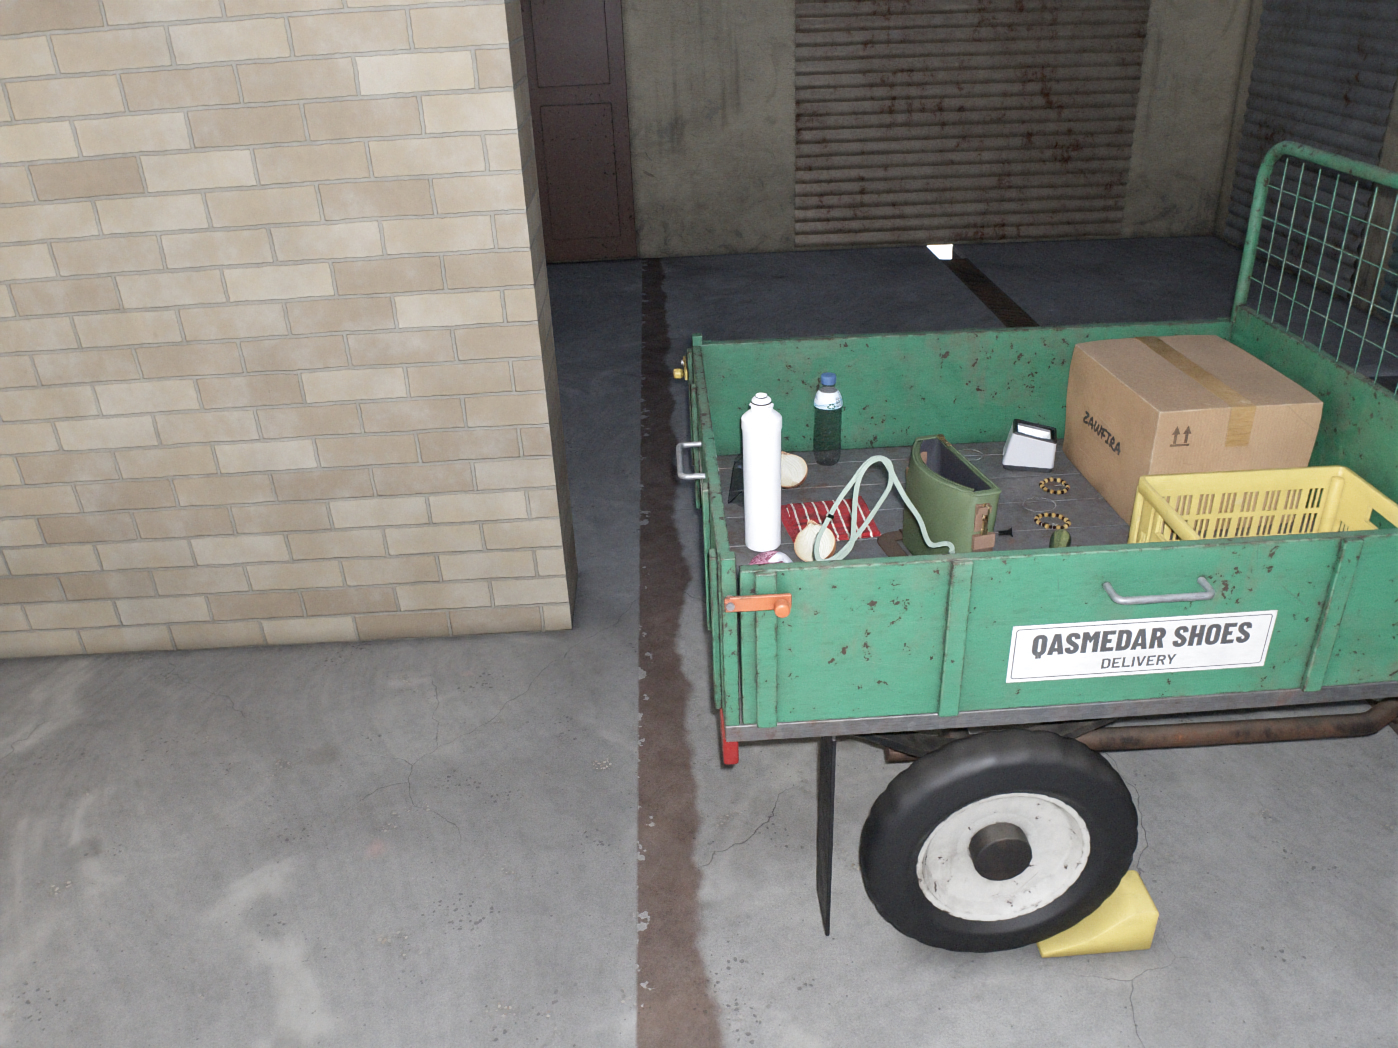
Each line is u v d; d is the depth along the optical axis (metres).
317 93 2.202
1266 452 1.997
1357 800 2.171
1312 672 1.587
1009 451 2.317
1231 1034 1.711
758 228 6.333
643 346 4.928
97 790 2.348
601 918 1.991
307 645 2.840
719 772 2.340
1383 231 4.872
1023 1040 1.725
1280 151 2.122
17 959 1.932
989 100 6.035
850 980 1.846
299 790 2.332
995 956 1.877
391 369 2.495
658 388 4.439
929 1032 1.748
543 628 2.854
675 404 4.273
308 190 2.294
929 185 6.242
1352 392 1.944
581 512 3.469
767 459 1.961
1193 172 6.277
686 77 5.916
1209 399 1.984
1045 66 5.956
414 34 2.158
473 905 2.028
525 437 2.592
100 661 2.804
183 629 2.807
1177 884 2.001
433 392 2.527
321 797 2.310
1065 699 1.602
